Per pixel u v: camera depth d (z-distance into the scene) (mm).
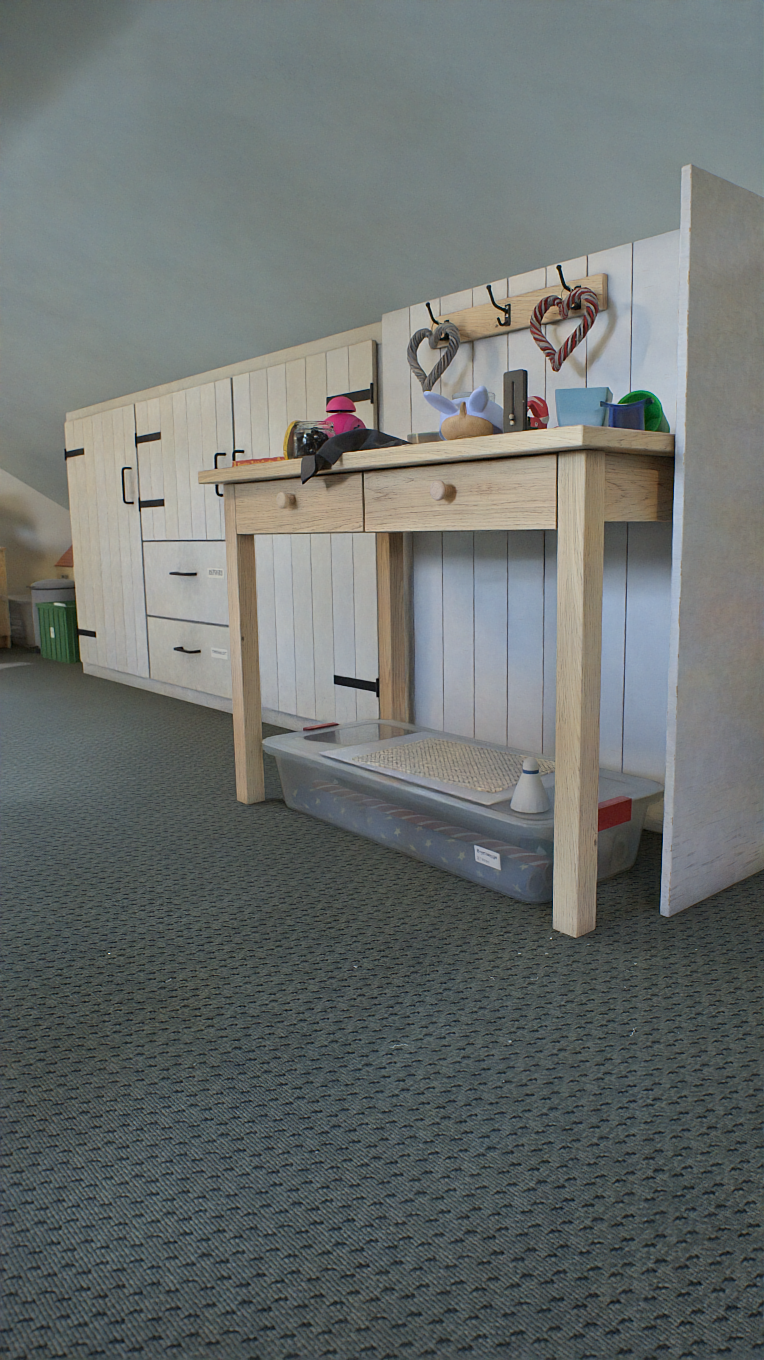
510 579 2080
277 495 1795
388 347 2301
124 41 1777
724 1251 769
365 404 2378
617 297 1778
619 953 1326
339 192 1943
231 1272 759
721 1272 747
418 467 1521
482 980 1255
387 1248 783
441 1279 748
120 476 3547
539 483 1329
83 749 2650
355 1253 778
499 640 2129
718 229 1322
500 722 2157
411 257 2049
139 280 2636
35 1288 742
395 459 1495
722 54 1319
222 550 3019
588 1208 825
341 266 2186
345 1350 682
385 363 2317
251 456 2820
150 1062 1070
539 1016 1159
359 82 1644
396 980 1260
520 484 1357
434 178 1793
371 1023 1150
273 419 2706
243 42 1662
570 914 1381
